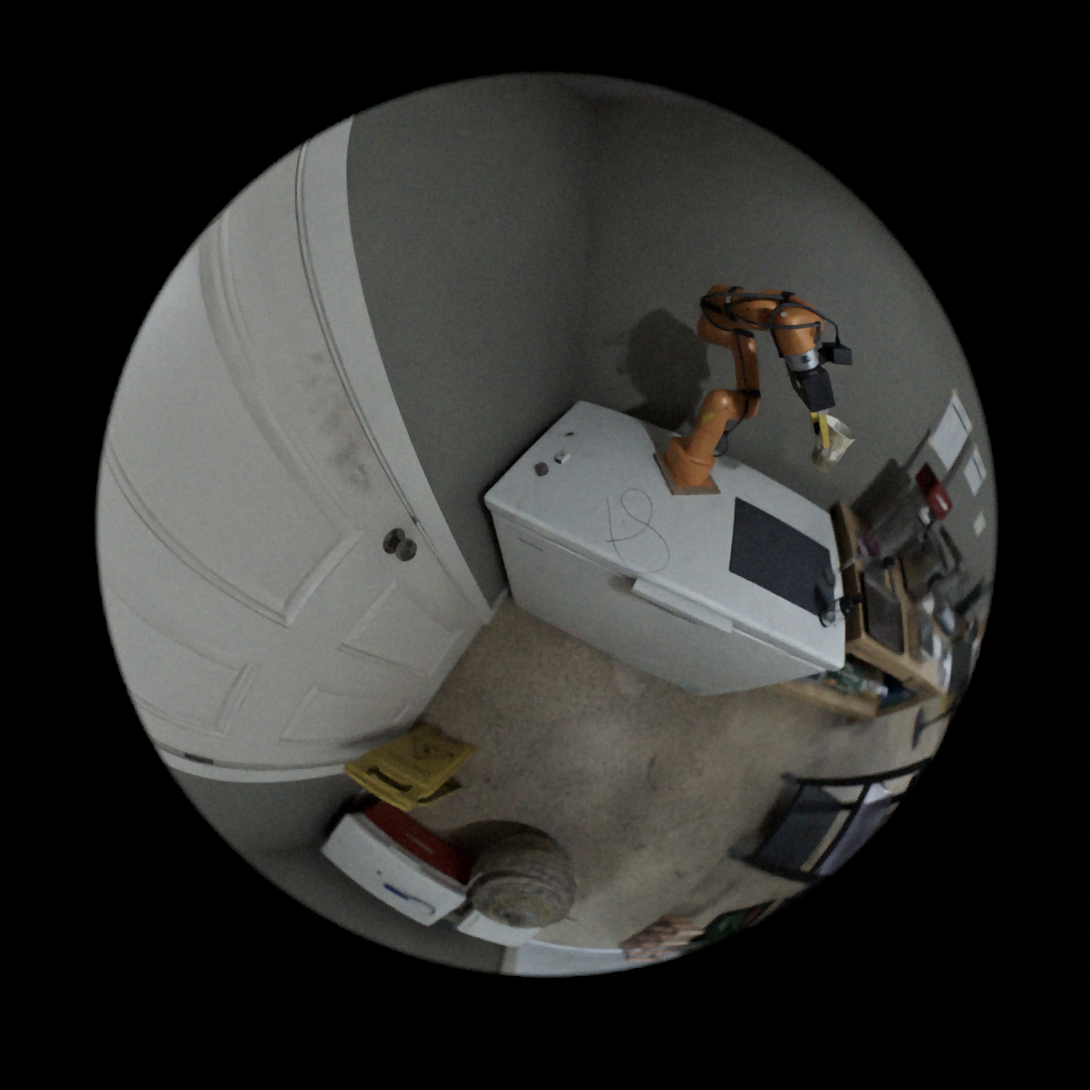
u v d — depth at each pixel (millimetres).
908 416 298
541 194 341
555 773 902
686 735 973
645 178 324
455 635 1079
